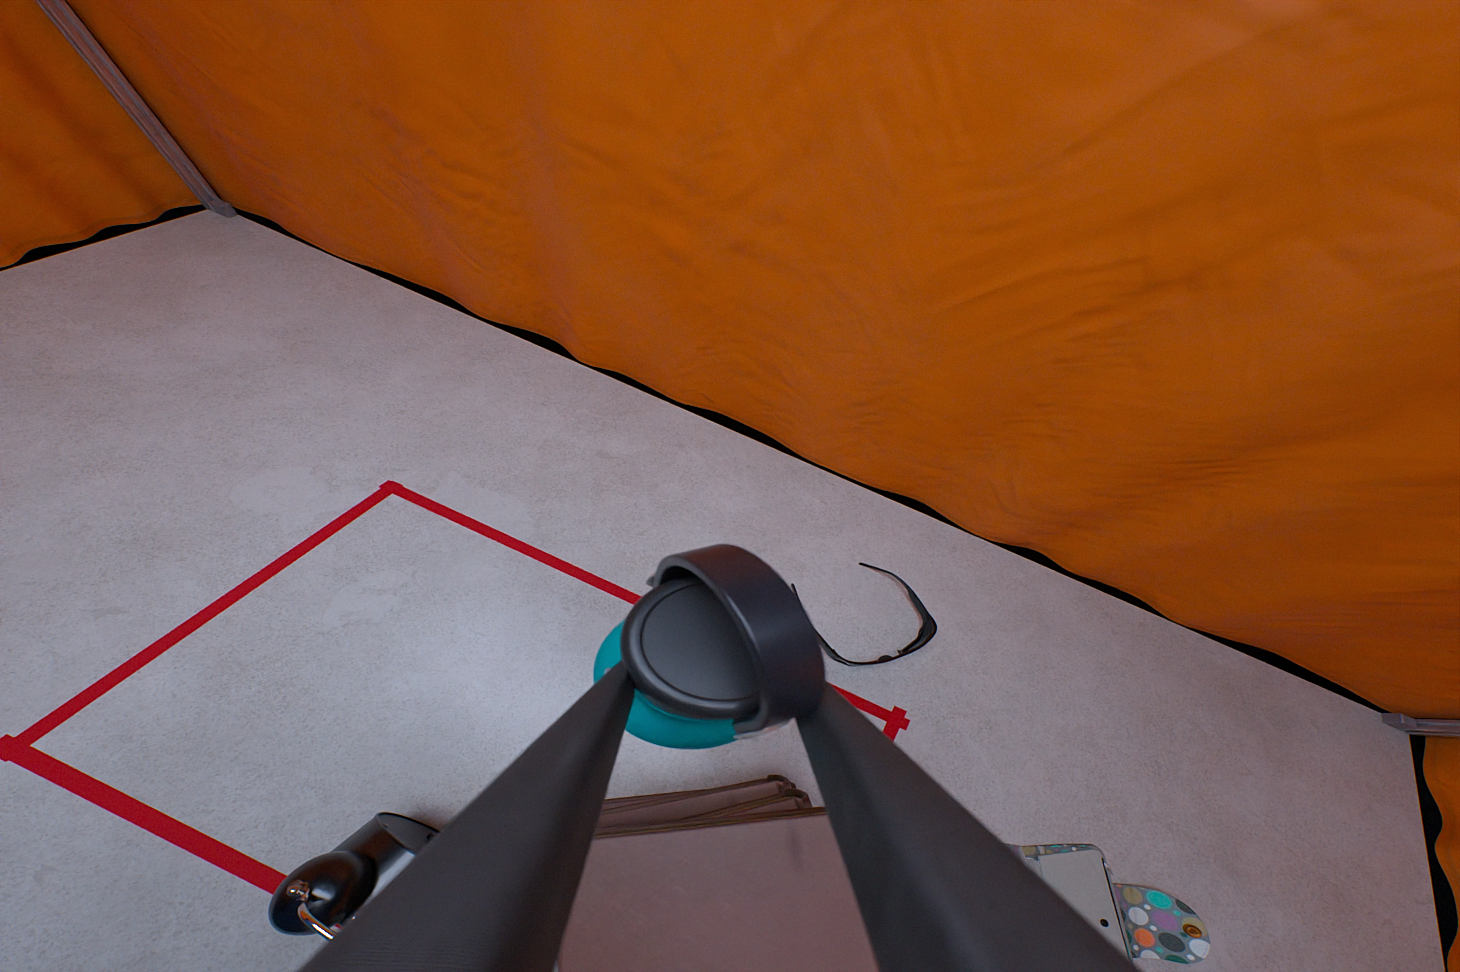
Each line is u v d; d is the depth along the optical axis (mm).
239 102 500
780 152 345
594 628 477
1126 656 571
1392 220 255
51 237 586
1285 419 356
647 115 360
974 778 470
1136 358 368
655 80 338
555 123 384
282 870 351
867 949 261
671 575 121
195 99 530
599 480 563
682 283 476
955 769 471
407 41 380
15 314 536
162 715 383
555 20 323
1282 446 382
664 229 435
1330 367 315
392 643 438
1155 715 539
